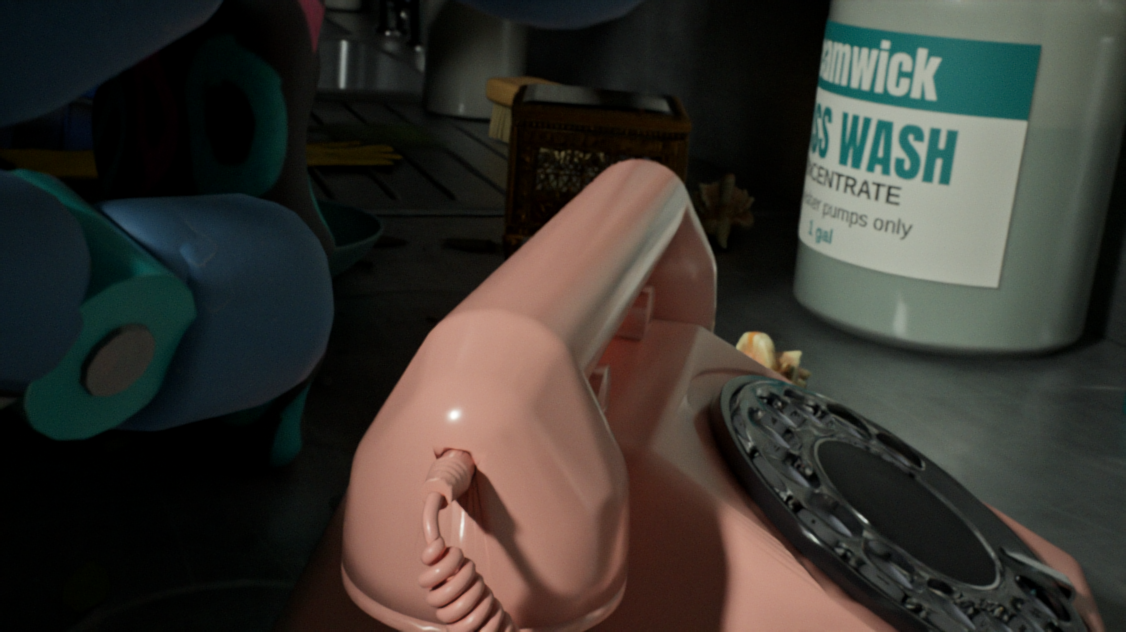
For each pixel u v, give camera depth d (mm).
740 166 1128
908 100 644
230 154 439
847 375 633
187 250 95
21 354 82
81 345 87
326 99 1428
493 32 1341
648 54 1308
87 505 440
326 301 107
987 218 645
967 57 627
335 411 536
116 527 426
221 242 98
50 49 69
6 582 389
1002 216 644
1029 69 625
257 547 420
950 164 641
